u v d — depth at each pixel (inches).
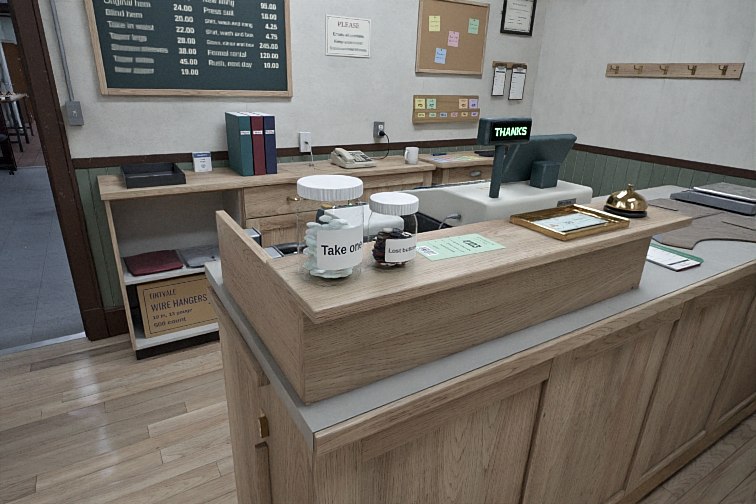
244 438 44.21
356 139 115.56
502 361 30.61
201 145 96.62
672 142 111.26
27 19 75.45
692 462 71.31
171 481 64.84
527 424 38.61
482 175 123.71
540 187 43.17
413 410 27.04
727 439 76.25
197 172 93.98
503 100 137.38
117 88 84.96
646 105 115.00
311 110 106.81
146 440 71.86
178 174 82.76
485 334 32.48
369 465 29.39
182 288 91.76
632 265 40.56
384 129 118.91
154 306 90.00
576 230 33.44
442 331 29.90
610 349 41.24
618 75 119.04
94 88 83.68
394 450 30.24
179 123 93.01
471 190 41.57
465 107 129.87
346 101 110.70
